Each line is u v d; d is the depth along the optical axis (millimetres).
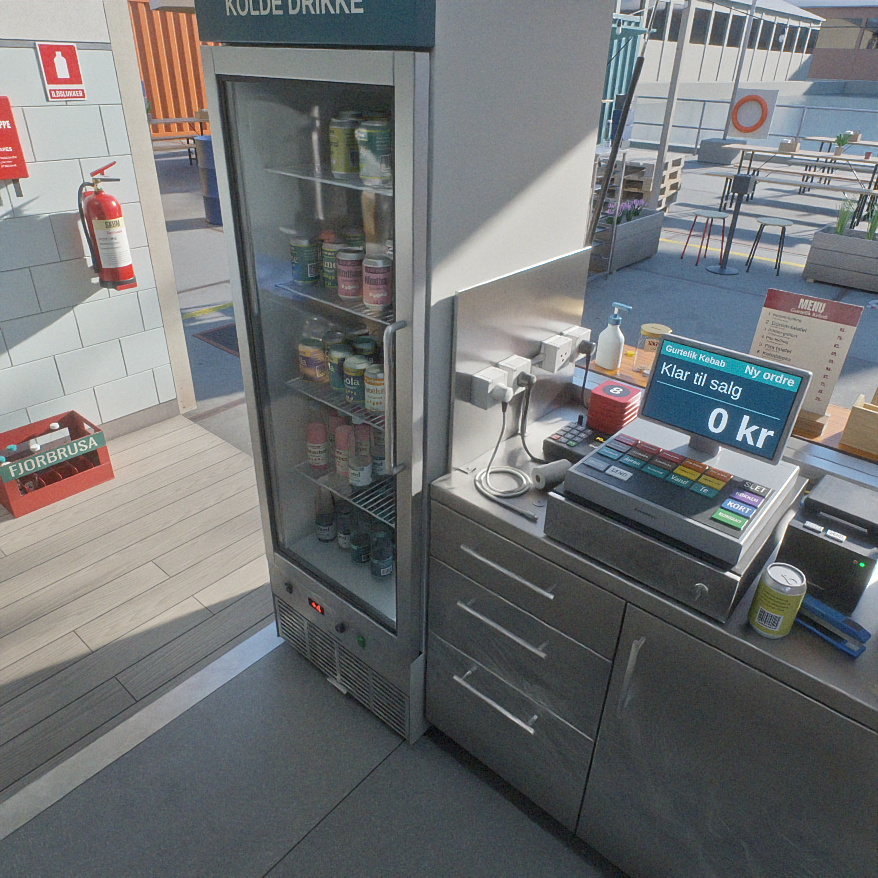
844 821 1082
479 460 1547
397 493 1471
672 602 1156
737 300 5623
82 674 2081
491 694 1599
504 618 1463
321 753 1870
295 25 1170
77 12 2607
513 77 1228
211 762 1836
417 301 1237
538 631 1405
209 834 1668
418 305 1243
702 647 1142
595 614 1279
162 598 2379
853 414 1565
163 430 3426
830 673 1030
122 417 3333
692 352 1281
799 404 1181
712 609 1115
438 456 1470
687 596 1139
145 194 3045
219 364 4169
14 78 2526
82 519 2762
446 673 1695
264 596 2402
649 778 1345
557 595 1328
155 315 3282
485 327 1398
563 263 1555
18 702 1986
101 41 2704
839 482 1249
